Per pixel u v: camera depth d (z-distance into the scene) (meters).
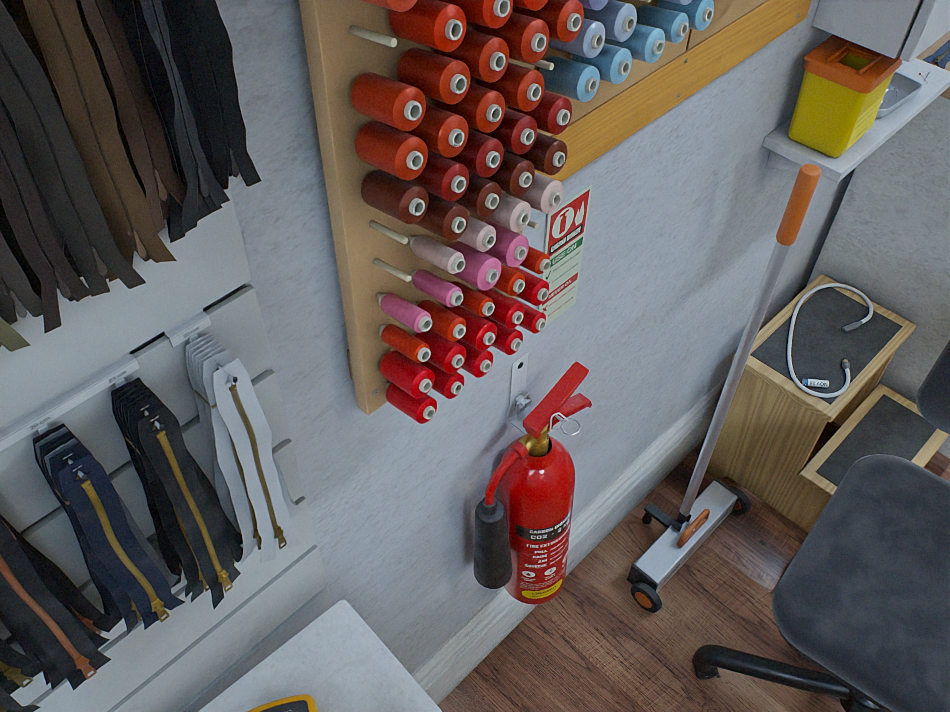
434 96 0.628
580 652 1.812
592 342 1.343
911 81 1.468
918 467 1.506
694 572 1.934
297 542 0.872
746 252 1.659
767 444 1.905
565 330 1.243
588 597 1.892
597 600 1.888
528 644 1.822
